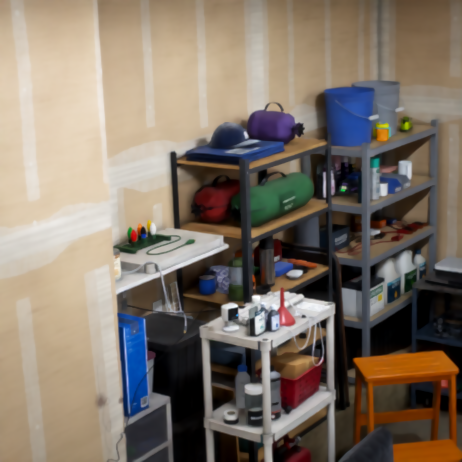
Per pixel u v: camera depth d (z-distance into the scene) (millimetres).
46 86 3803
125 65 4813
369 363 5575
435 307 6946
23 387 3891
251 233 5073
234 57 5492
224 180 5551
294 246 5812
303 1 5965
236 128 5143
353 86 6283
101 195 4111
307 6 6006
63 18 3831
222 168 5523
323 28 6176
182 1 5090
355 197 6223
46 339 3959
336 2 6260
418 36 6583
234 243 5696
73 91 3918
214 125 5421
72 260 4023
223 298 5227
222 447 5196
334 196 6266
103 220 4138
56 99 3852
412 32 6600
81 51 3927
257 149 5114
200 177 5377
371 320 6193
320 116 6268
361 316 6225
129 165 4919
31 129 3769
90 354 4171
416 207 6860
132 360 4472
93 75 3994
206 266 5512
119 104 4812
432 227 6722
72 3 3859
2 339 3777
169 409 4706
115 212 4879
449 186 6693
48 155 3853
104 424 4292
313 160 6263
